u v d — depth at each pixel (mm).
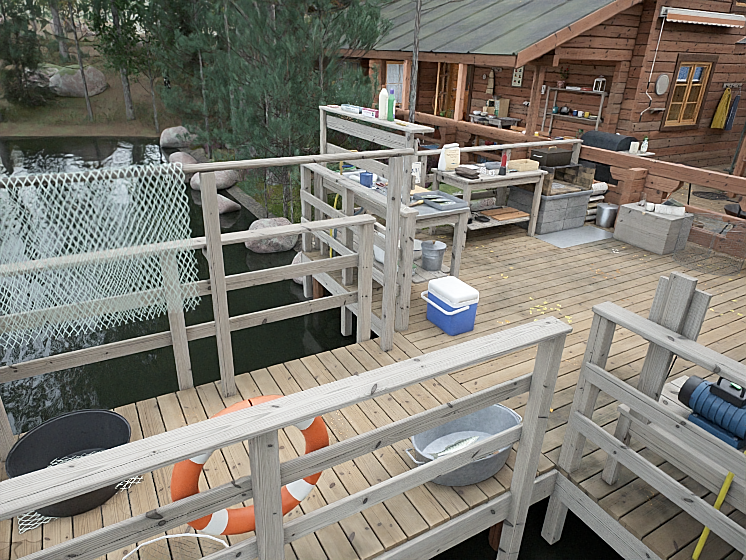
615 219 7036
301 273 3499
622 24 7959
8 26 15472
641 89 8751
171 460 1439
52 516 2376
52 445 2669
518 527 2681
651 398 2219
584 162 6448
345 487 2607
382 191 4574
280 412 1625
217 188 9965
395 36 9707
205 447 1480
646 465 2283
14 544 2256
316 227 3308
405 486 2194
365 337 3899
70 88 17982
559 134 9841
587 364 2468
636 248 5987
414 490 2599
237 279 3279
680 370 3673
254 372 3493
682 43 8829
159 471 2662
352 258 3662
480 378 3507
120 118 15986
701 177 5817
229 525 1832
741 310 4583
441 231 6335
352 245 4676
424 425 2102
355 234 5255
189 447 1473
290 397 1696
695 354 2020
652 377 2347
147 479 2612
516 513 2630
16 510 1269
